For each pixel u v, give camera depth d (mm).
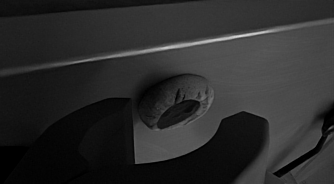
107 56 189
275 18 262
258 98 342
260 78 308
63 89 190
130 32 203
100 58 187
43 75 174
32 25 182
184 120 266
